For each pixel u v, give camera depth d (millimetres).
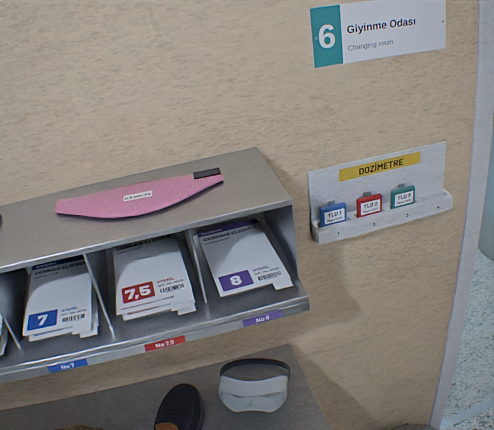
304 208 1152
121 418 1156
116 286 948
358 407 1584
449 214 1274
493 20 1028
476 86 1107
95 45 875
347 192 1153
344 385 1504
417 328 1461
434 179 1198
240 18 915
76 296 935
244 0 901
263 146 1053
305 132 1061
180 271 944
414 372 1570
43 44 849
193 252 872
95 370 1236
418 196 1200
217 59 943
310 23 948
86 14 844
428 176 1189
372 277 1309
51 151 947
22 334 858
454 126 1147
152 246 1022
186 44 915
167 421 1023
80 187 990
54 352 852
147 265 971
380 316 1391
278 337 1329
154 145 995
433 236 1296
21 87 875
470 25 1031
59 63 873
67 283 971
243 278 949
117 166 996
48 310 908
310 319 1326
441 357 1570
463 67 1077
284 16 933
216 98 980
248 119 1017
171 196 893
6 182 952
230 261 997
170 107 966
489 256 2775
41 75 875
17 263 795
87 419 1159
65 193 977
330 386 1489
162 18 882
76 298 930
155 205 875
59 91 897
